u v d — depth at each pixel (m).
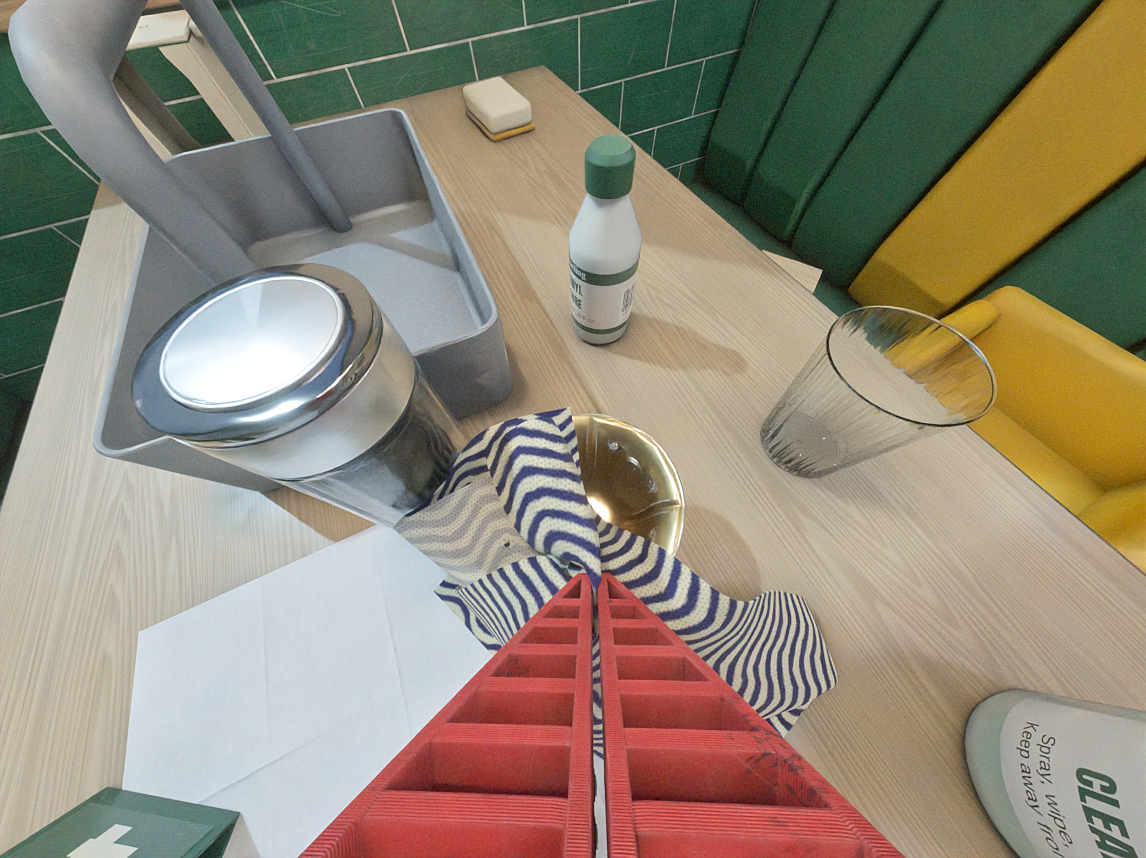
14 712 0.211
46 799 0.192
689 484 0.262
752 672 0.163
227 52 0.273
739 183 0.854
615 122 0.772
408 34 0.540
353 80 0.553
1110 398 0.421
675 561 0.147
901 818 0.177
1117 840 0.130
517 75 0.622
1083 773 0.143
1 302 0.580
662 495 0.177
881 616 0.218
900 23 0.535
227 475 0.231
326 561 0.244
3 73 0.427
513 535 0.159
